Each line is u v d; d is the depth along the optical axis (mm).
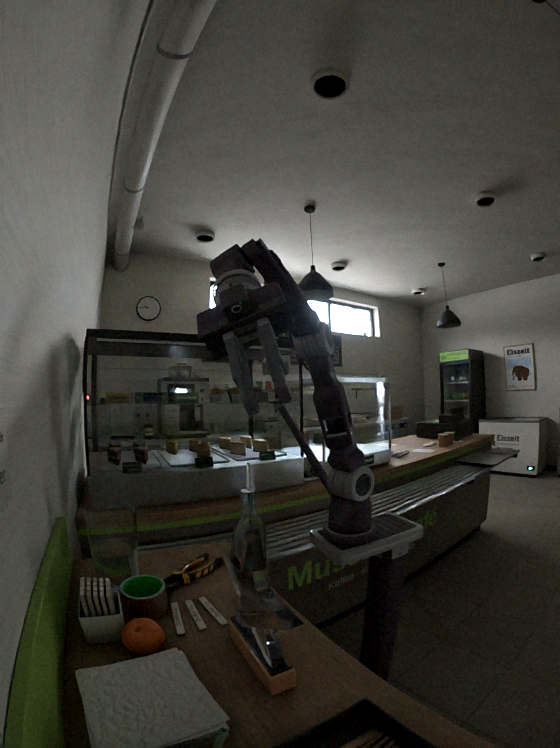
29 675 159
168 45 810
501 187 1986
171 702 237
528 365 4029
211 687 296
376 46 985
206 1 626
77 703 209
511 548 1878
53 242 547
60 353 788
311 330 598
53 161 395
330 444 669
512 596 1311
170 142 1693
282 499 1261
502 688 687
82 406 1454
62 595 408
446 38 840
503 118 1269
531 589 1306
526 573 1492
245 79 1241
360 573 1491
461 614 1300
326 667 340
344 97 1370
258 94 1359
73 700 211
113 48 477
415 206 2502
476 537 2214
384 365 5298
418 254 3535
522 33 640
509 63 857
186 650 371
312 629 437
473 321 4934
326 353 624
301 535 1075
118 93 868
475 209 2397
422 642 1152
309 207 2597
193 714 223
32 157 292
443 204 2407
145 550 902
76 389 1201
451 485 1533
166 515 1017
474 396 4450
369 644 681
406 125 1540
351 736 204
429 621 1311
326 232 3109
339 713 223
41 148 314
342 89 1276
